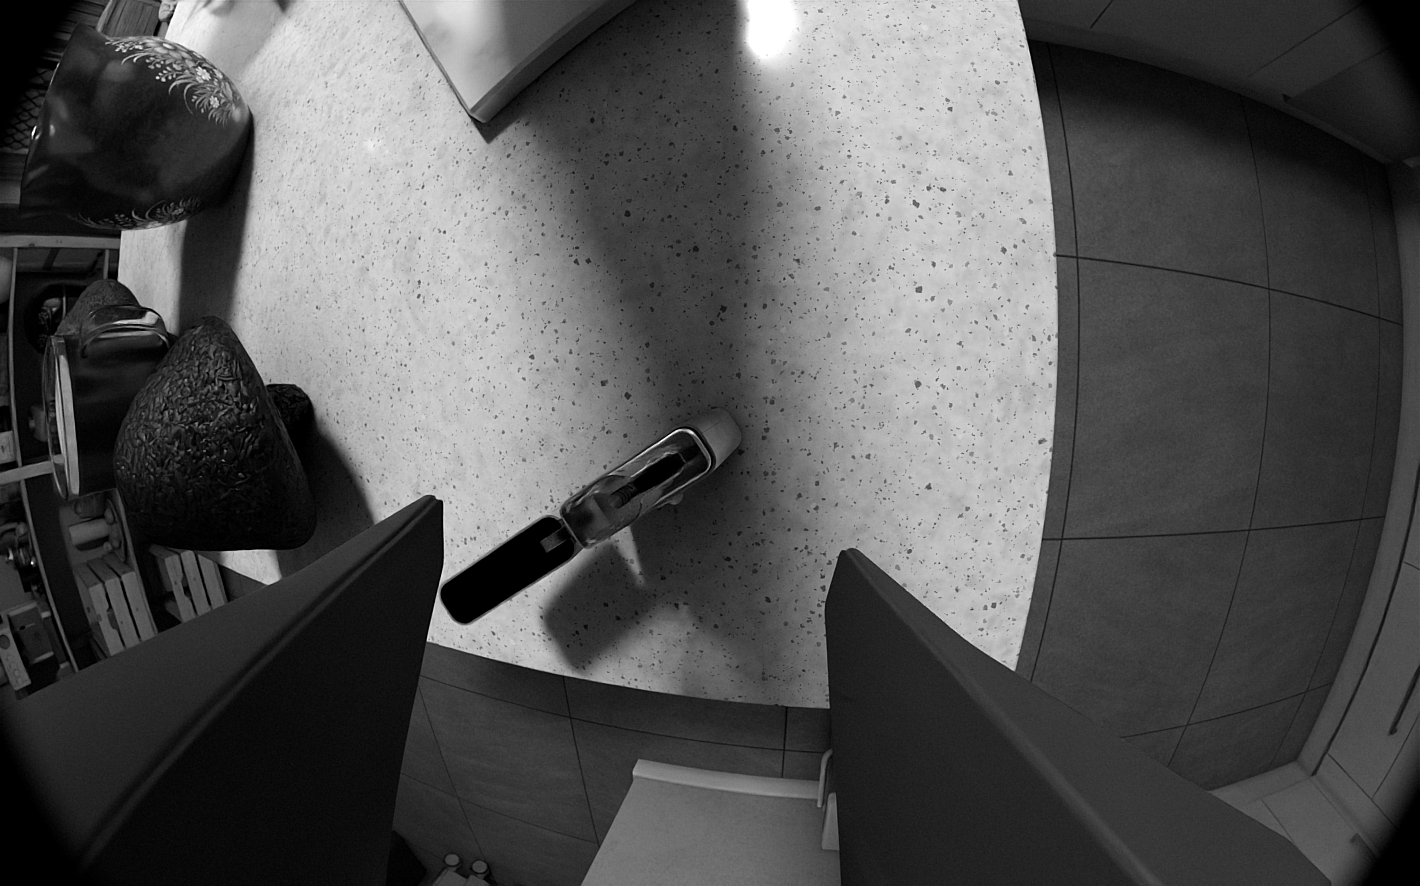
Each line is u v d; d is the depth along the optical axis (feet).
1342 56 0.951
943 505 0.428
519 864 4.884
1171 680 3.007
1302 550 2.565
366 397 0.539
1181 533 2.863
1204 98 2.255
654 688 0.517
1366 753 1.620
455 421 0.514
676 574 0.488
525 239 0.466
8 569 2.107
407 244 0.495
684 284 0.443
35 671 2.203
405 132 0.476
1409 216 1.506
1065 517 3.063
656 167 0.430
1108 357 2.834
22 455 2.539
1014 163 0.366
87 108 0.216
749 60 0.396
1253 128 2.166
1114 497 2.958
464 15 0.402
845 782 0.207
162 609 4.832
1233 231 2.415
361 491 0.564
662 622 0.500
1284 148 2.099
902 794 0.166
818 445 0.442
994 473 0.414
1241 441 2.645
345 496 0.574
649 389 0.464
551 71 0.432
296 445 0.585
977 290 0.393
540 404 0.489
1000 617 0.431
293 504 0.447
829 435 0.439
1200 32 1.611
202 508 0.371
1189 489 2.808
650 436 0.471
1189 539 2.851
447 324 0.498
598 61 0.422
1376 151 1.470
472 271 0.483
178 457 0.346
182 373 0.357
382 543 0.168
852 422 0.433
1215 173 2.369
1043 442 0.401
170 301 0.648
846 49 0.377
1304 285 2.280
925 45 0.361
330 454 0.569
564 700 4.123
